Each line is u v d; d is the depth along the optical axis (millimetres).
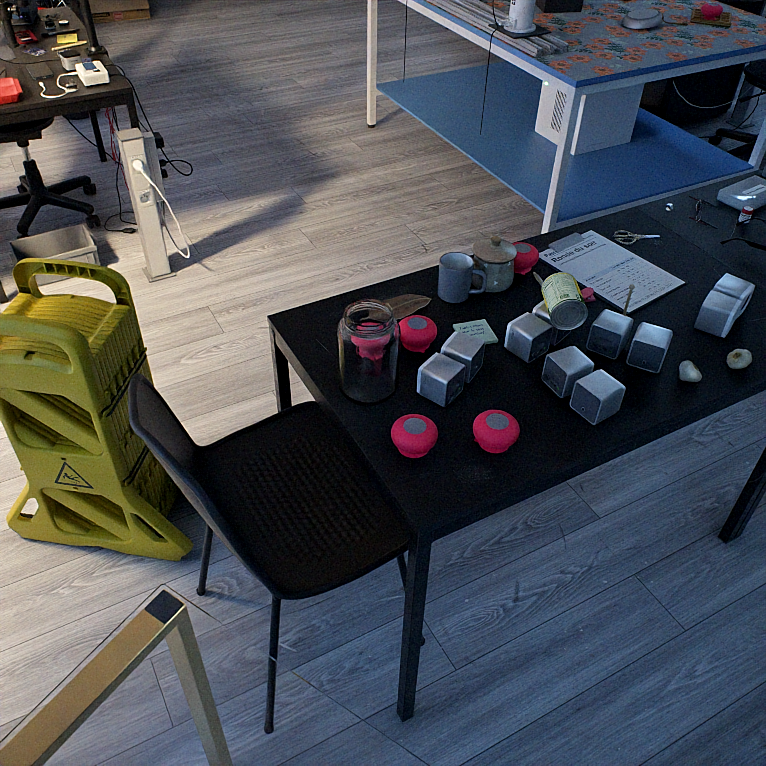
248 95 4544
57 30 3116
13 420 1774
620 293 1751
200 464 1633
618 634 1907
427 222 3442
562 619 1936
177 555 2021
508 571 2042
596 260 1856
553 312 1505
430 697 1777
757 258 1883
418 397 1477
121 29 5437
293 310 1685
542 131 3615
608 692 1793
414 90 4038
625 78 2724
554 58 2780
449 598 1977
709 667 1845
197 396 2542
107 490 1872
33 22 3190
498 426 1346
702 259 1875
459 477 1324
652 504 2226
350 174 3788
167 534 1966
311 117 4313
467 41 5371
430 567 2048
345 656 1850
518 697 1780
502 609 1955
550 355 1470
